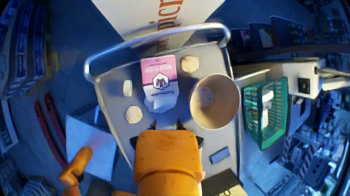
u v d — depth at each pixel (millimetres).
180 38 746
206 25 341
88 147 619
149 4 265
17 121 821
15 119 791
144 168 131
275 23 438
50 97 976
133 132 457
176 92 418
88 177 1334
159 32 323
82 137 600
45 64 818
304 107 665
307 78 423
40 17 527
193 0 293
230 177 528
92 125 620
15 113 783
